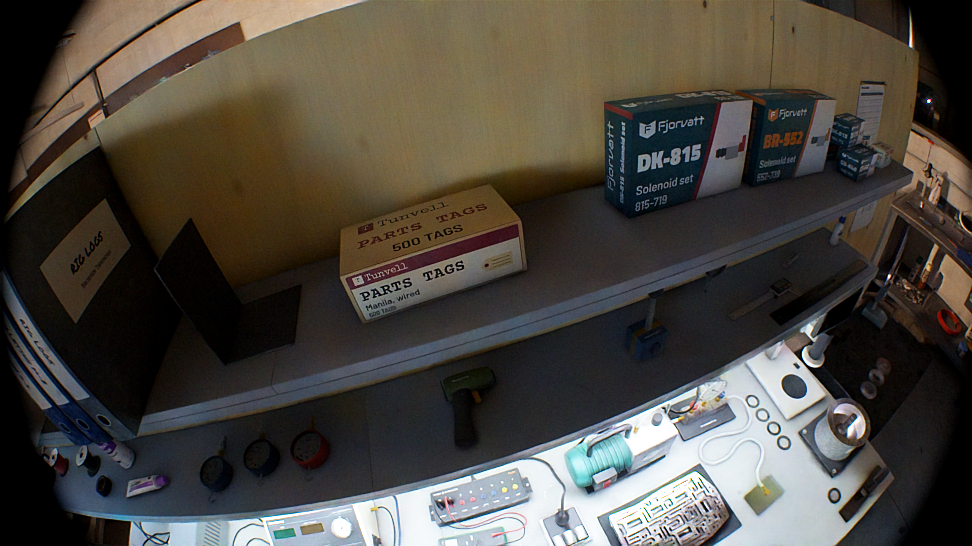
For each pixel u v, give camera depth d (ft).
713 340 2.201
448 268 1.330
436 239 1.296
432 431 2.029
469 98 1.531
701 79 1.734
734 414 3.256
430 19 1.295
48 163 5.958
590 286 1.335
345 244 1.373
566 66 1.548
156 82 6.689
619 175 1.591
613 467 2.811
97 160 1.039
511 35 1.413
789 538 2.164
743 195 1.687
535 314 1.291
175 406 1.103
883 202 3.188
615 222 1.637
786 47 1.710
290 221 1.609
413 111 1.499
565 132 1.739
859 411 2.526
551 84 1.583
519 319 1.284
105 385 0.904
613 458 2.847
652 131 1.409
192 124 1.216
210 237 1.515
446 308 1.355
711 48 1.636
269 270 1.710
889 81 2.090
